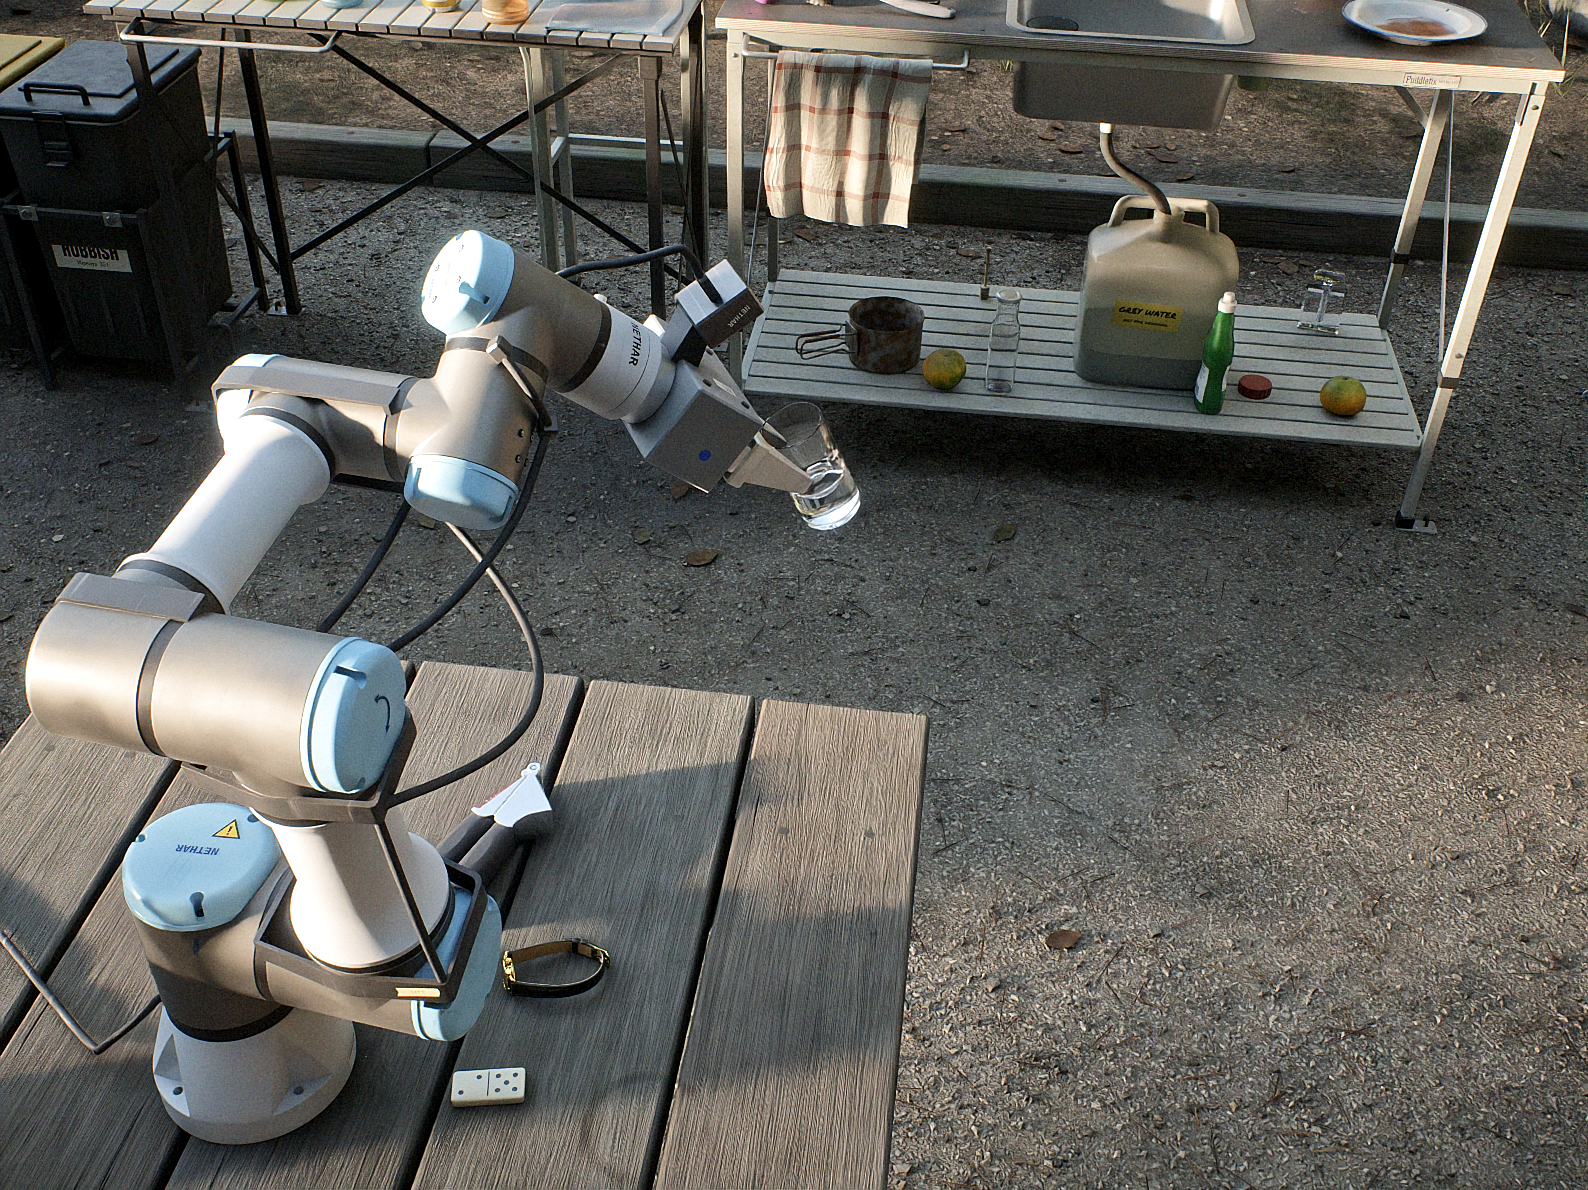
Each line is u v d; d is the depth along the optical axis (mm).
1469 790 2402
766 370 3007
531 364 932
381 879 872
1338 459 3129
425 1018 931
